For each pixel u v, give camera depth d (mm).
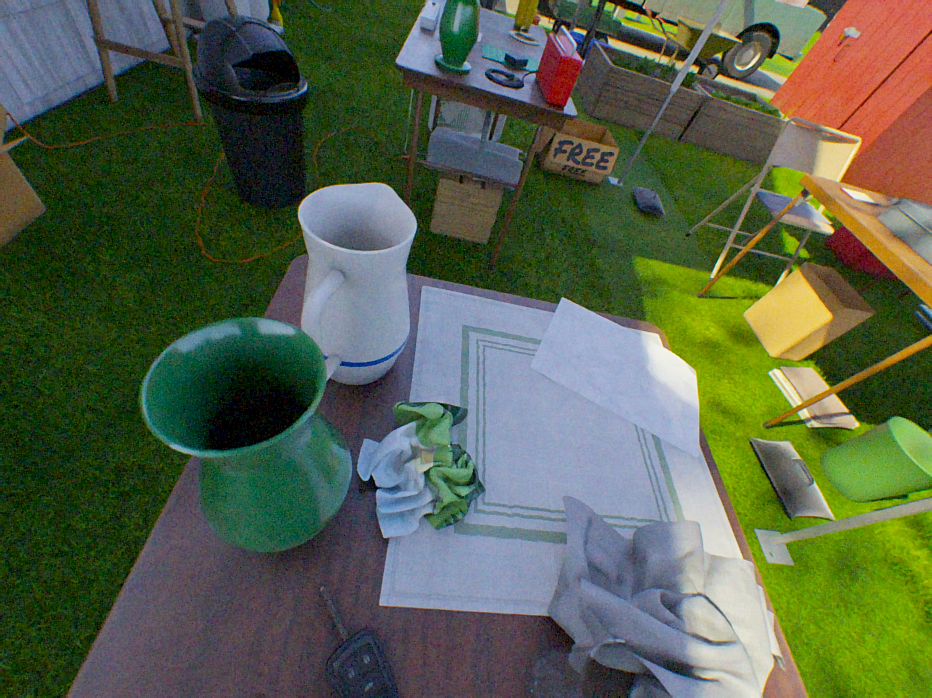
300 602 308
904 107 3595
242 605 299
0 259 1239
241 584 306
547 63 1269
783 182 3745
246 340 212
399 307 369
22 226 1335
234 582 306
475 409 458
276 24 3096
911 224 1292
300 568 322
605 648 289
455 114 2510
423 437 392
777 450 1430
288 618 300
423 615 322
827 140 1972
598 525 384
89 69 1947
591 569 365
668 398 542
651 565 346
